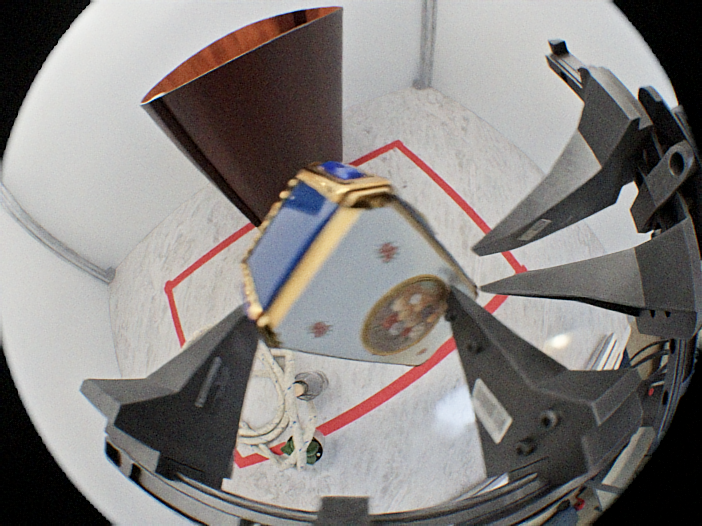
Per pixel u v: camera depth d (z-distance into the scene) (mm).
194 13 174
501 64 357
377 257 66
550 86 283
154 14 115
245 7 225
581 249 362
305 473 262
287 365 256
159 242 473
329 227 58
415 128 531
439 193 445
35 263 133
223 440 57
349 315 72
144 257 461
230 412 66
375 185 59
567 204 53
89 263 362
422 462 257
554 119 333
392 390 315
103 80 141
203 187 522
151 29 140
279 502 230
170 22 158
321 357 346
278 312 61
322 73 235
